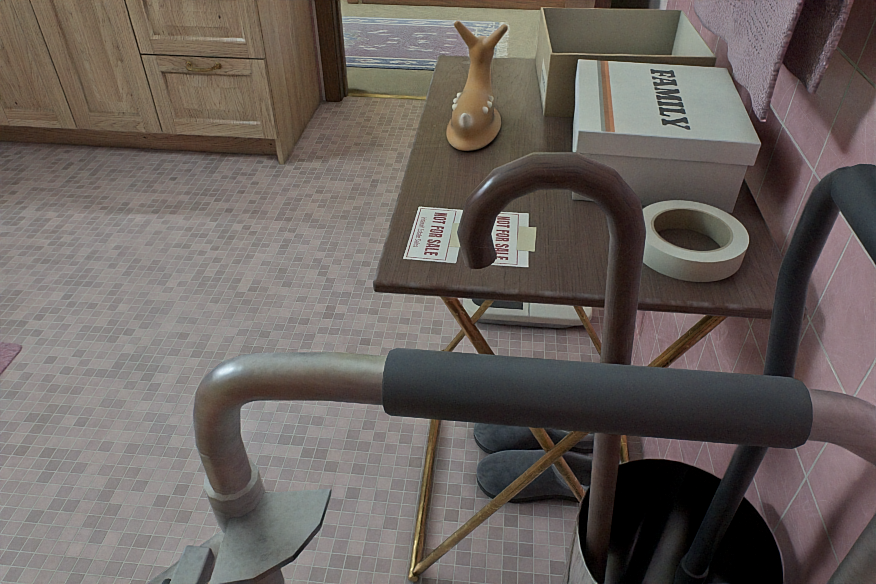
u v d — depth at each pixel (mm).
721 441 316
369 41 3100
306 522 401
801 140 713
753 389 309
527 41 3122
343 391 326
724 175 731
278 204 2030
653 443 1243
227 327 1607
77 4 1928
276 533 396
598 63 866
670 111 756
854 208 399
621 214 411
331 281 1744
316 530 400
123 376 1483
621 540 848
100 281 1741
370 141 2347
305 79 2389
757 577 703
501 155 862
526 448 1315
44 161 2231
